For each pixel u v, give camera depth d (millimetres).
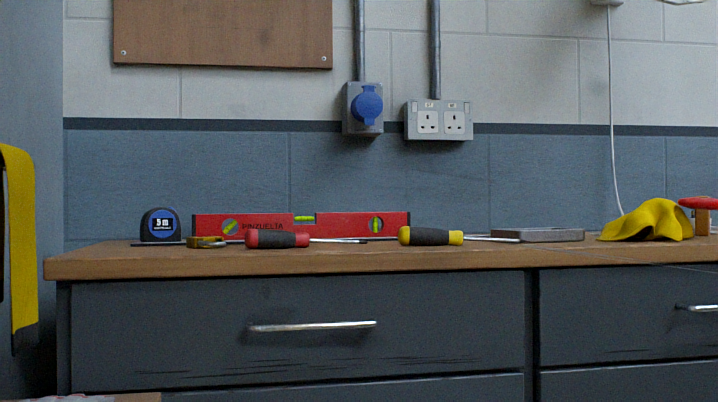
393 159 1529
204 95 1452
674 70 1668
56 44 1344
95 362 941
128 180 1420
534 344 1086
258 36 1459
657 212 1211
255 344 983
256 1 1459
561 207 1606
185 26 1430
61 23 1387
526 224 1588
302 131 1491
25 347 735
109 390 944
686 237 1223
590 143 1622
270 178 1476
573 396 1077
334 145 1504
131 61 1408
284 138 1483
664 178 1659
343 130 1483
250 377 981
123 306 948
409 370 1026
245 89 1468
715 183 1686
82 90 1404
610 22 1636
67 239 1395
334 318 1005
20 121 1101
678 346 1114
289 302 993
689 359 1140
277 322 989
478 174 1567
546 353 1069
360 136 1515
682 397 1114
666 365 1109
